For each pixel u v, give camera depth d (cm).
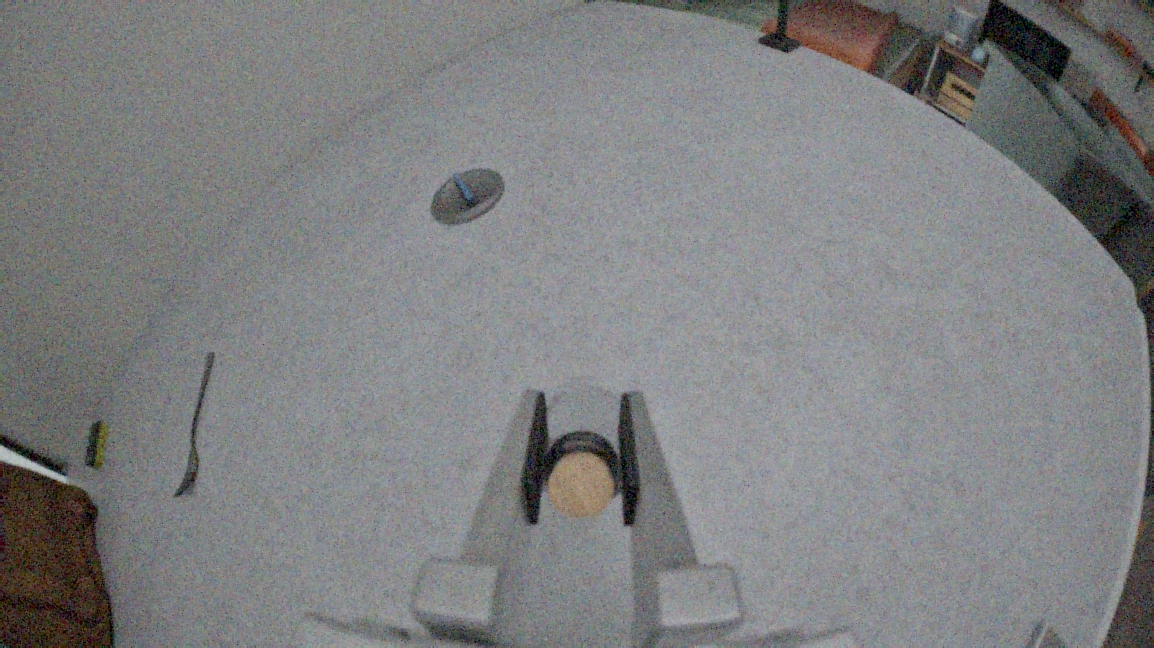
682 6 132.7
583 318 30.2
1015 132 39.2
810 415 23.6
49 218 21.1
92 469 32.4
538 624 20.0
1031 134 34.3
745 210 33.1
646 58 51.9
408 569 22.7
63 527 18.8
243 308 39.8
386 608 21.3
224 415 31.9
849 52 97.9
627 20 63.3
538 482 9.0
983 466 18.2
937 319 24.6
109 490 29.5
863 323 25.9
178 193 42.5
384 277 36.5
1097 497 11.7
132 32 19.5
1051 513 13.8
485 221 37.6
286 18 39.1
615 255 32.8
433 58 63.8
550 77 52.5
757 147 37.4
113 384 41.7
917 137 36.0
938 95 142.3
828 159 35.3
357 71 55.3
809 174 34.5
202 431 31.4
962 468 18.8
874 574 17.5
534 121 46.0
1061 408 17.2
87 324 35.0
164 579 22.4
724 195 34.4
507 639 5.2
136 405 36.7
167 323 44.2
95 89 19.3
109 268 36.1
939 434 20.5
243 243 48.1
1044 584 11.3
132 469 30.7
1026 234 26.2
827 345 25.7
